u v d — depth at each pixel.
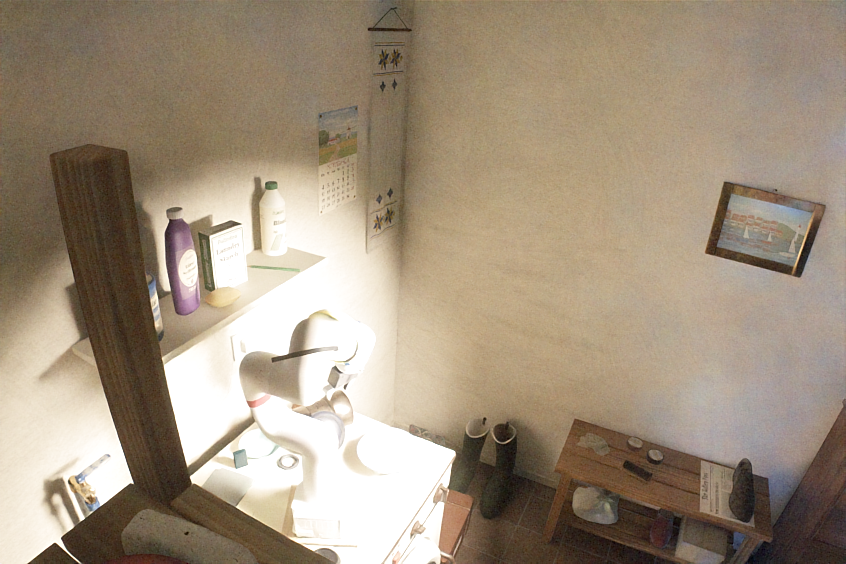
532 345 2.234
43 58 0.822
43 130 0.863
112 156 0.297
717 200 1.677
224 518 0.402
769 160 1.549
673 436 2.081
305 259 1.458
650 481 1.902
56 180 0.303
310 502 1.192
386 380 2.583
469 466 2.418
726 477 1.925
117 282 0.323
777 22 1.388
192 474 1.476
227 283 1.278
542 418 2.352
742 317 1.777
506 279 2.173
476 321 2.318
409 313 2.471
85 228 0.305
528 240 2.063
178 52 1.080
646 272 1.890
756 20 1.413
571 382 2.214
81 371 1.066
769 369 1.793
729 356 1.851
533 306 2.163
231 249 1.258
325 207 1.752
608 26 1.628
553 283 2.083
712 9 1.460
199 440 1.473
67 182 0.297
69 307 1.007
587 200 1.895
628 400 2.119
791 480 1.896
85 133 0.942
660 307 1.913
